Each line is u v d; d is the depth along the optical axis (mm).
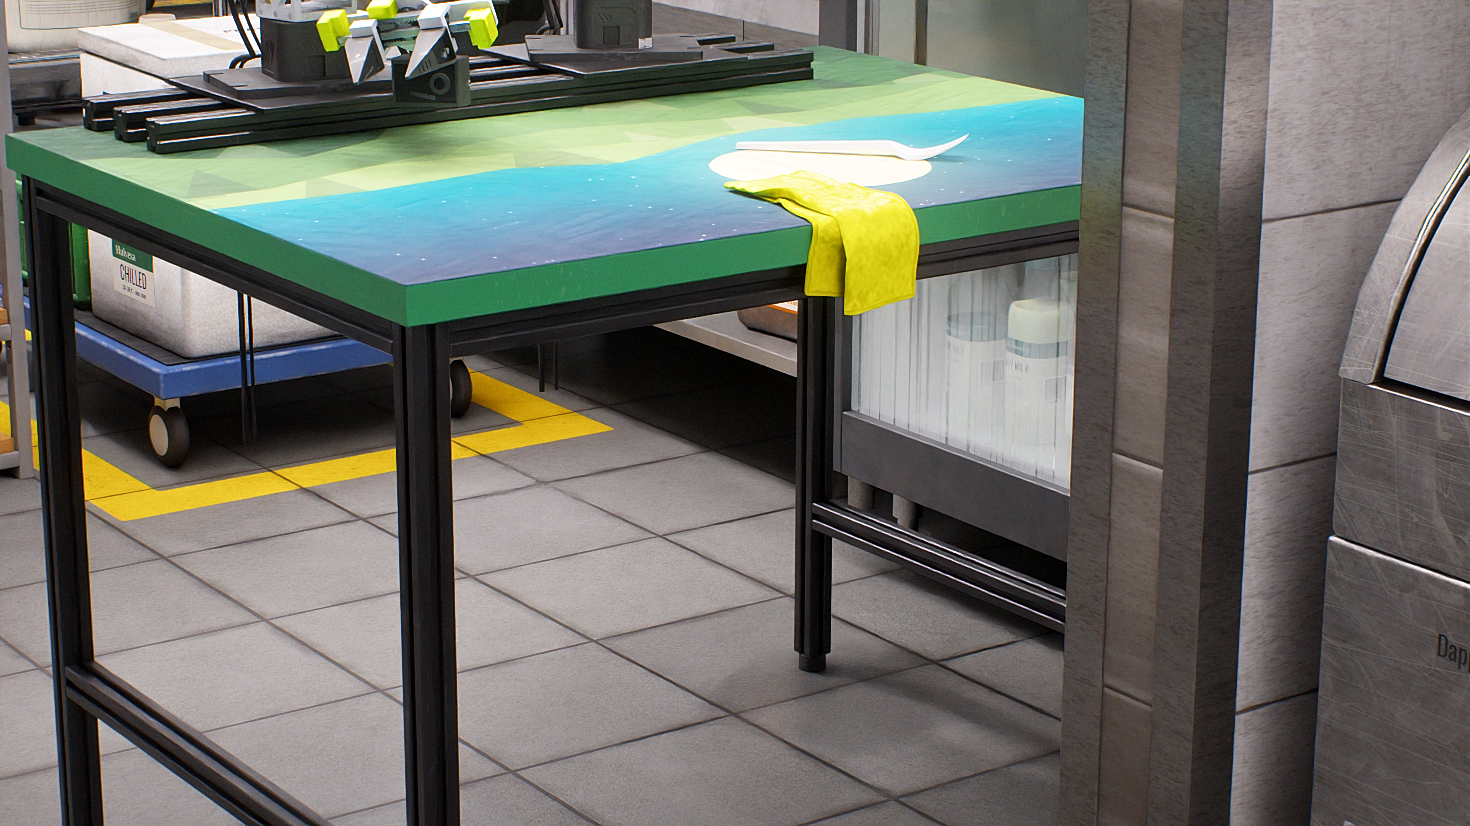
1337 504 2218
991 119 2944
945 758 3303
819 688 3510
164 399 4272
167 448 4339
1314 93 2248
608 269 2349
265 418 4627
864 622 3733
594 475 4340
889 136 2852
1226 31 2178
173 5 9084
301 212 2498
